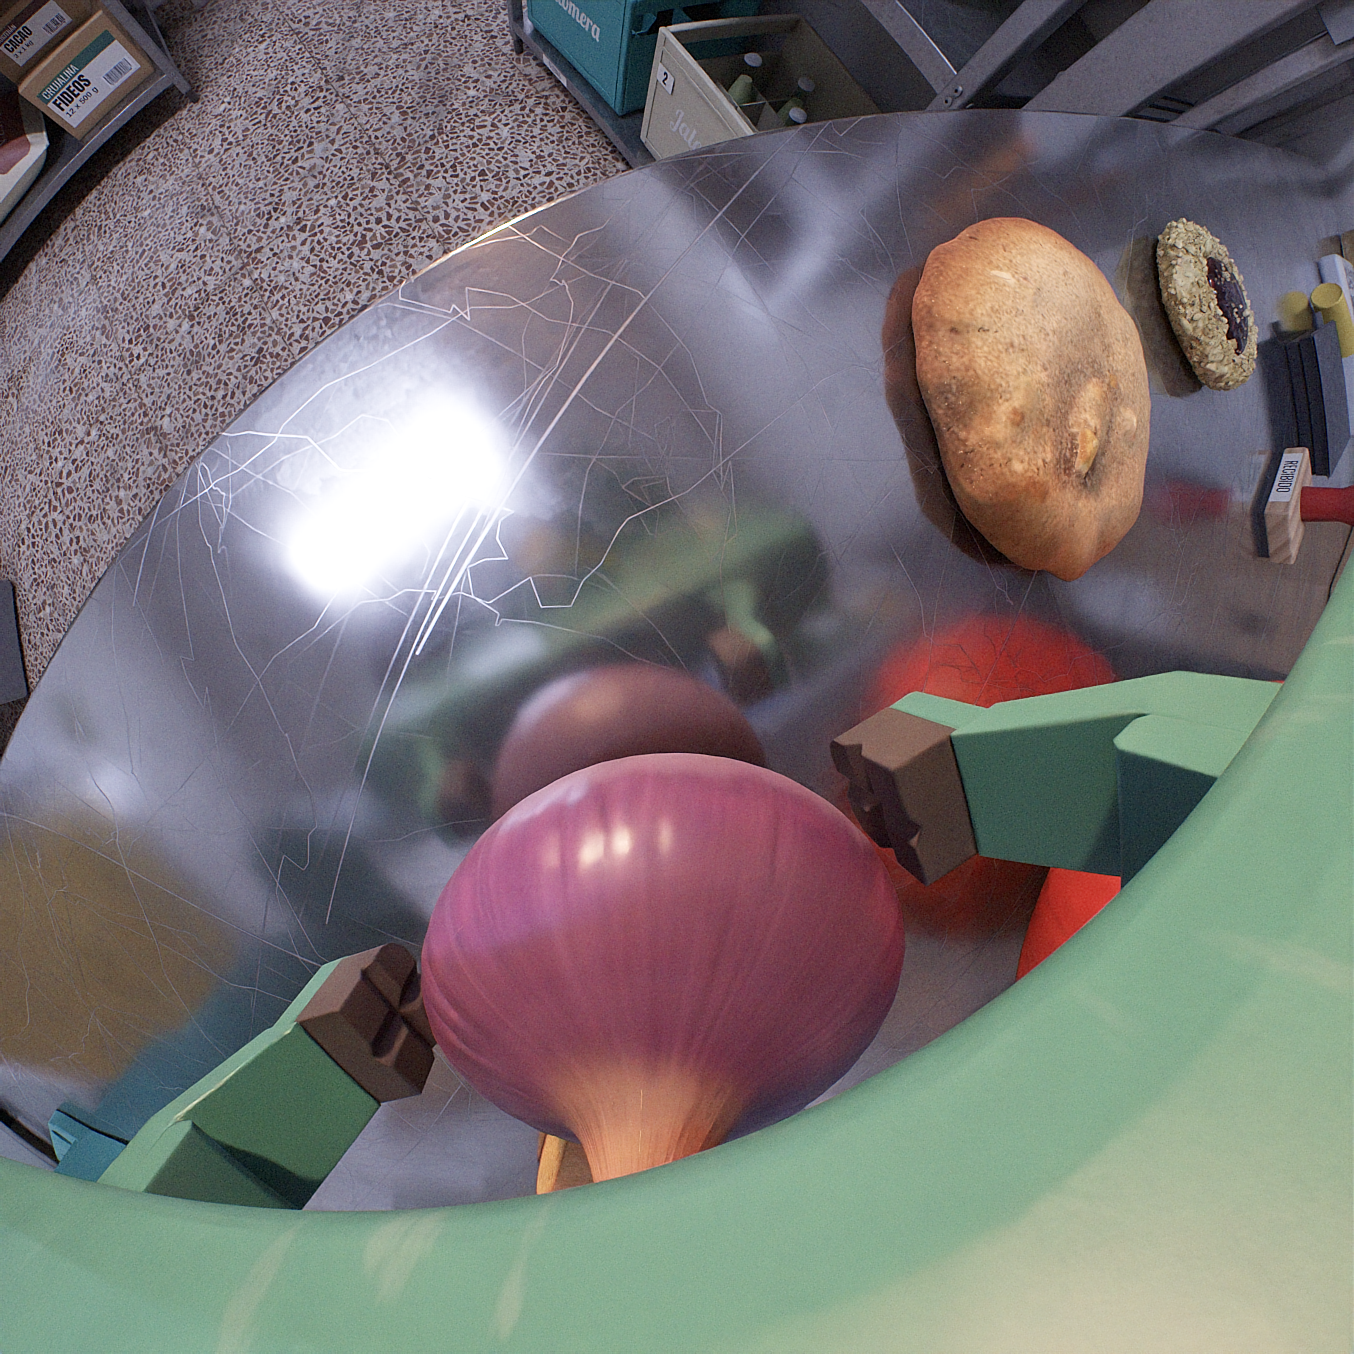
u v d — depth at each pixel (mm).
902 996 122
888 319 71
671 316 65
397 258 656
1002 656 94
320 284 634
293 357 665
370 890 79
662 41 358
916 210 65
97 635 55
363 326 56
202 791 68
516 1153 114
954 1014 136
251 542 60
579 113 621
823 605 82
